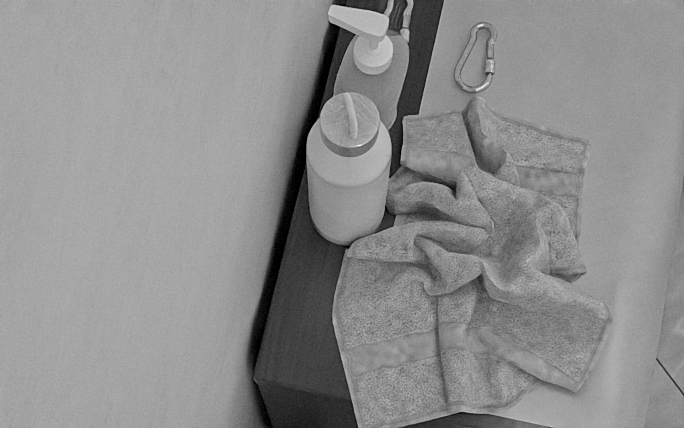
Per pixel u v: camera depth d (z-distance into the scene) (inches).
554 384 46.02
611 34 50.30
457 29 50.26
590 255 47.49
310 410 51.30
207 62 27.96
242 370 47.74
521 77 49.68
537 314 46.59
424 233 46.25
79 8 17.70
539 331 46.24
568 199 47.99
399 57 44.25
